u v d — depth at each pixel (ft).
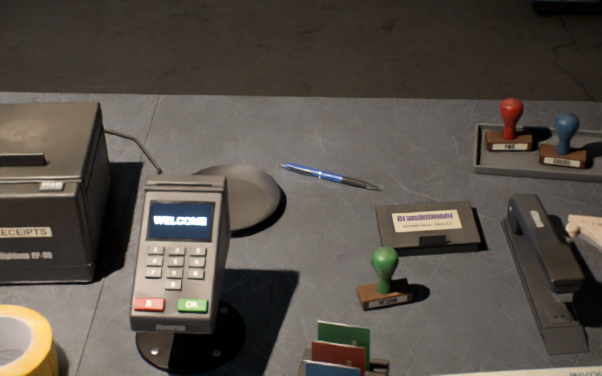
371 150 5.172
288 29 12.546
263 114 5.420
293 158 5.141
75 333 4.317
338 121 5.358
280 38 12.401
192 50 12.256
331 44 12.274
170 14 12.876
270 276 4.534
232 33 12.511
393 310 4.366
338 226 4.763
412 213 4.725
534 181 4.963
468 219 4.687
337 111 5.422
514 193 4.902
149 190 4.086
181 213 4.039
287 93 11.556
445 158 5.110
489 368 4.121
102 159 4.762
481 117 5.351
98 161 4.673
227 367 4.160
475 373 4.095
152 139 5.286
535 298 4.344
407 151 5.159
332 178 4.983
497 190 4.921
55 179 4.345
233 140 5.262
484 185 4.951
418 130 5.283
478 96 11.419
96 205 4.612
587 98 11.338
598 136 5.169
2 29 12.717
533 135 5.205
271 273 4.548
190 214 4.035
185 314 3.868
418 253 4.596
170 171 5.091
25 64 12.127
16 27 12.743
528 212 4.509
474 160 5.015
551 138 5.184
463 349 4.197
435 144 5.195
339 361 3.833
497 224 4.745
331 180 4.993
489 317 4.322
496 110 5.393
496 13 12.693
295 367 4.150
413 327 4.292
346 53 12.123
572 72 11.714
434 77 11.712
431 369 4.125
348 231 4.736
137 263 3.965
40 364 3.981
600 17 12.563
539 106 5.409
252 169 5.002
